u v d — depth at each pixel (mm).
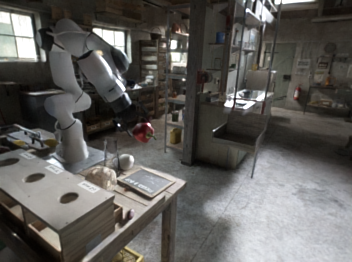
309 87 6055
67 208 659
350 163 3241
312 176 2821
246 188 2502
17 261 1361
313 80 6320
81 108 1218
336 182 2699
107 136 3987
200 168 2932
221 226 1911
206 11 2574
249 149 2178
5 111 3111
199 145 3105
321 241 1789
